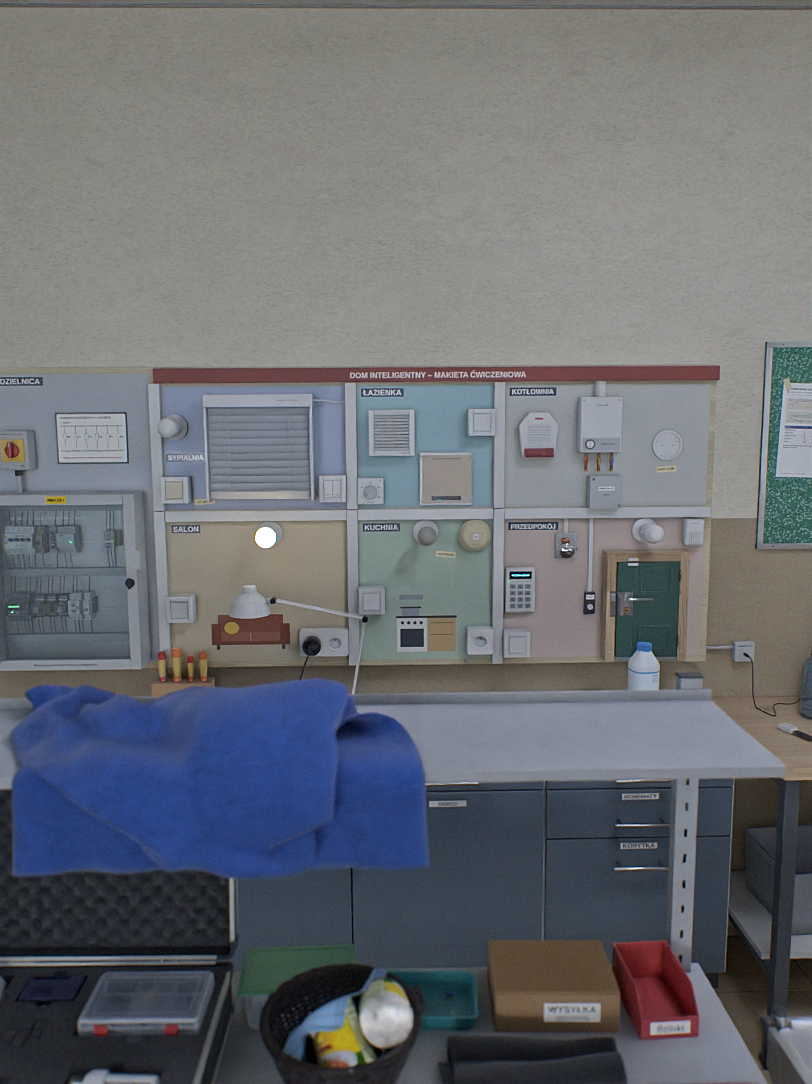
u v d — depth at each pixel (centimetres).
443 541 280.5
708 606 291.3
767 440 282.6
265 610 259.6
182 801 123.6
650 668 268.5
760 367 281.0
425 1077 140.3
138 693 291.2
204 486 276.5
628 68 267.8
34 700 149.7
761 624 292.6
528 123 269.3
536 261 275.0
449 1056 143.8
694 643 286.9
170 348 276.2
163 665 278.2
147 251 272.0
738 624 292.4
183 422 272.4
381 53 265.6
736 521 287.6
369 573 281.4
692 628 286.2
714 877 266.9
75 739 133.3
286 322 275.8
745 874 299.8
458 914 266.8
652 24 266.2
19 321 274.0
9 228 270.2
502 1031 150.4
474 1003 154.0
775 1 261.6
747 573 290.1
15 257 271.4
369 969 146.2
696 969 167.1
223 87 266.0
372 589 277.0
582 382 274.7
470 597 283.2
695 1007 149.5
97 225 270.6
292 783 122.8
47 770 126.1
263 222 271.6
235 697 131.8
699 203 273.6
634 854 265.4
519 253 274.5
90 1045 134.6
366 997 133.2
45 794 125.6
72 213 270.0
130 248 271.8
